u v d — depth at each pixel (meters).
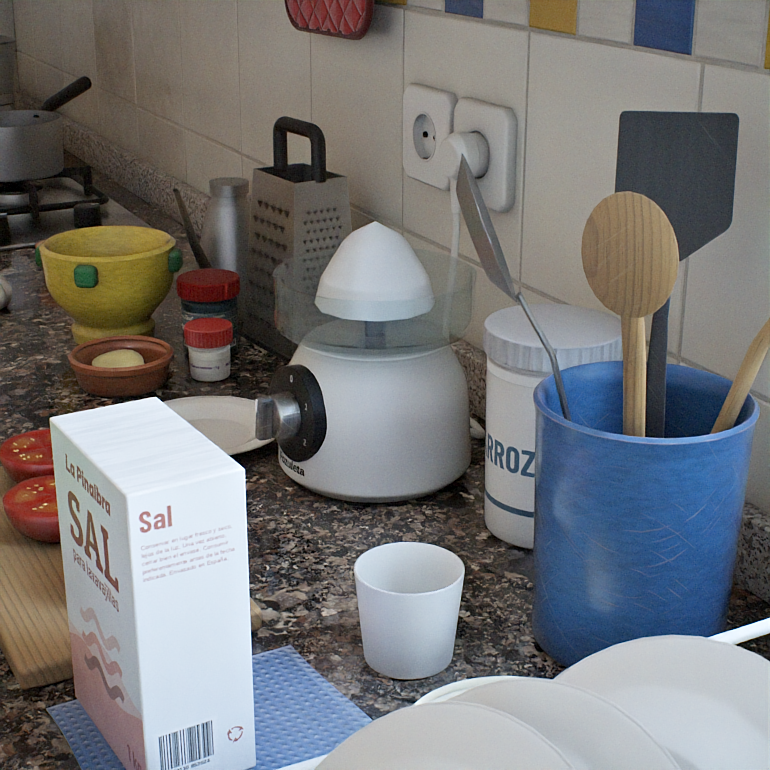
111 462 0.647
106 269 1.270
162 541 0.630
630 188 0.828
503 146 1.071
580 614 0.768
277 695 0.763
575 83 0.991
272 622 0.841
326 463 0.984
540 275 1.074
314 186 1.249
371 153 1.304
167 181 1.815
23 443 0.994
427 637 0.768
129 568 0.628
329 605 0.861
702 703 0.453
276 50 1.469
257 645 0.816
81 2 2.123
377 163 1.296
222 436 1.106
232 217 1.387
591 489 0.737
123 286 1.282
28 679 0.764
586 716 0.429
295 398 0.988
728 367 0.890
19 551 0.893
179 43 1.744
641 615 0.754
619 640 0.762
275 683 0.775
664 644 0.482
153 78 1.861
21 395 1.205
